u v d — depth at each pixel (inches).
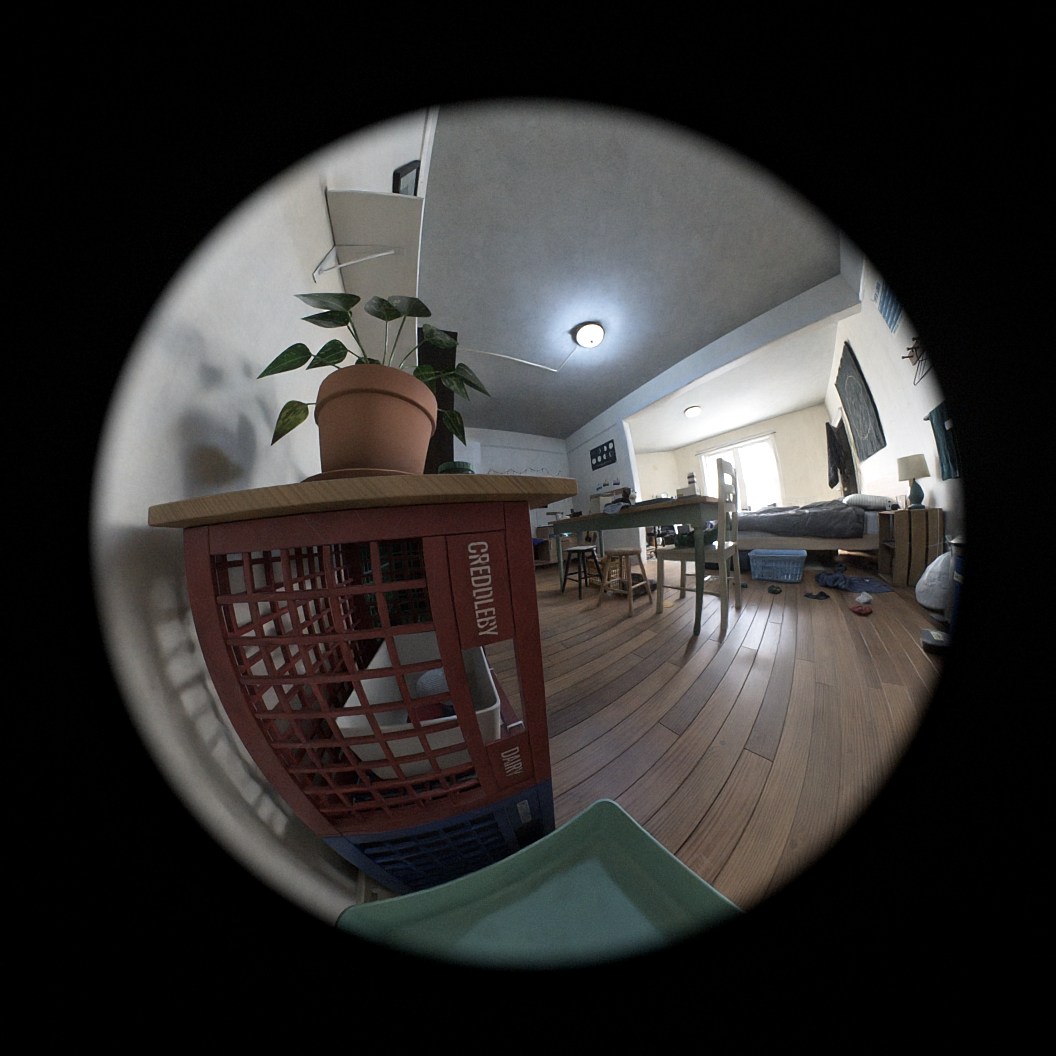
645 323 53.25
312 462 10.96
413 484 4.10
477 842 4.38
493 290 42.35
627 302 45.48
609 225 21.27
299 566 7.07
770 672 16.53
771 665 17.55
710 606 43.12
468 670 14.78
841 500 36.78
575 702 23.62
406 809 3.99
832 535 33.49
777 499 108.37
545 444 160.93
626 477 116.42
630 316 51.28
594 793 10.68
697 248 20.66
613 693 23.99
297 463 9.15
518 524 6.09
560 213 19.60
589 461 145.02
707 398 95.33
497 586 5.82
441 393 31.66
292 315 4.91
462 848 4.09
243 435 4.53
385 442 5.95
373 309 4.83
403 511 4.74
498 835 4.96
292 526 3.44
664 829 5.93
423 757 4.30
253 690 2.80
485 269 34.81
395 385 5.64
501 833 5.09
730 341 47.02
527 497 5.80
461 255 29.34
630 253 28.09
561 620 53.00
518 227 23.33
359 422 5.26
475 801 4.70
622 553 52.41
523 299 46.73
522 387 97.36
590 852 3.33
